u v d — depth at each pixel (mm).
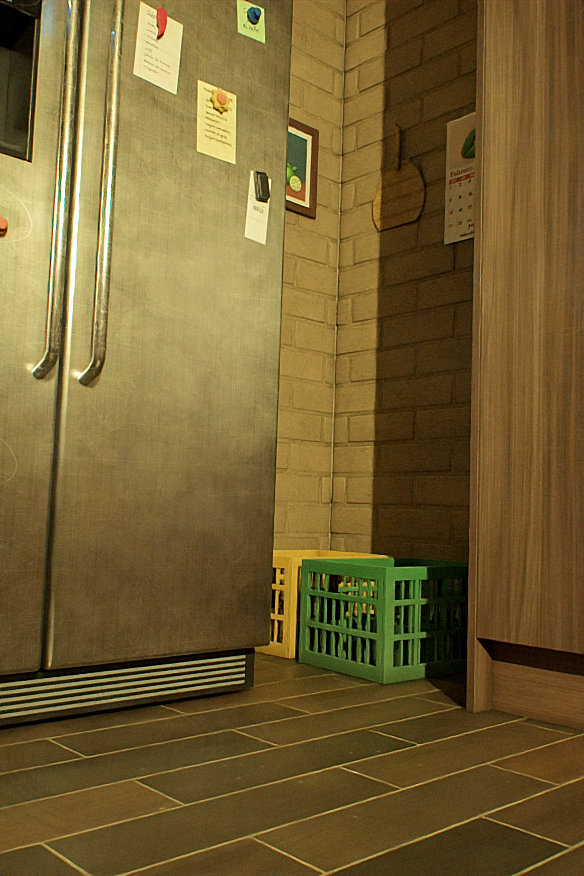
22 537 1434
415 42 2829
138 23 1636
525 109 1732
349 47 3068
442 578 2099
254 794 1171
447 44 2725
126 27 1617
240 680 1789
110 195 1506
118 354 1575
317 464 2906
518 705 1695
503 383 1715
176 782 1211
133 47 1626
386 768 1312
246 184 1807
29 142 1469
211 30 1759
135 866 925
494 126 1786
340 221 3027
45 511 1464
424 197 2734
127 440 1581
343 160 3040
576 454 1582
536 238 1686
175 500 1649
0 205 1431
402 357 2754
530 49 1735
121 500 1567
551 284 1652
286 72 1901
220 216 1755
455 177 2645
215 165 1751
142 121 1633
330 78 3028
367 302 2893
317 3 3004
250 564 1771
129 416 1586
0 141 1439
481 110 1812
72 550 1495
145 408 1611
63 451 1492
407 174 2797
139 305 1611
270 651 2303
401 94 2858
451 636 2114
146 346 1618
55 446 1500
